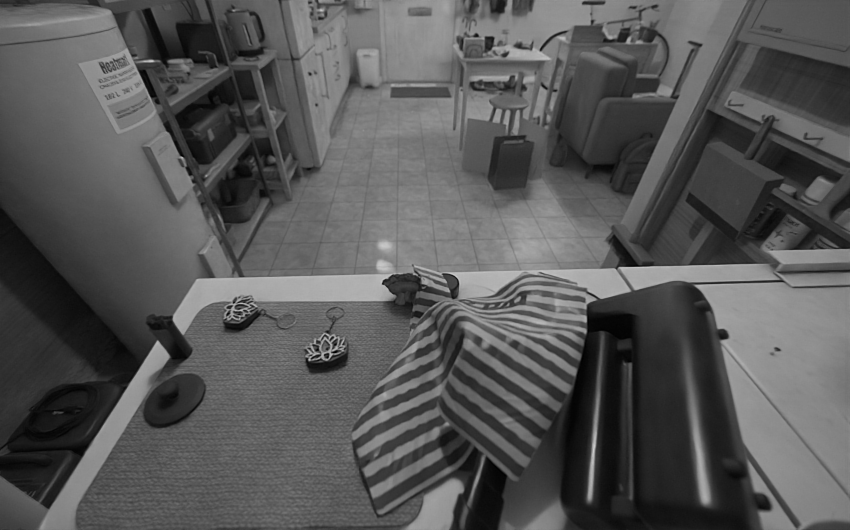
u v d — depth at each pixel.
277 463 0.346
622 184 2.551
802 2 0.805
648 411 0.290
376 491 0.320
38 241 0.996
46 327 1.216
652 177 1.477
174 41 1.937
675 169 1.368
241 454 0.352
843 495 0.336
